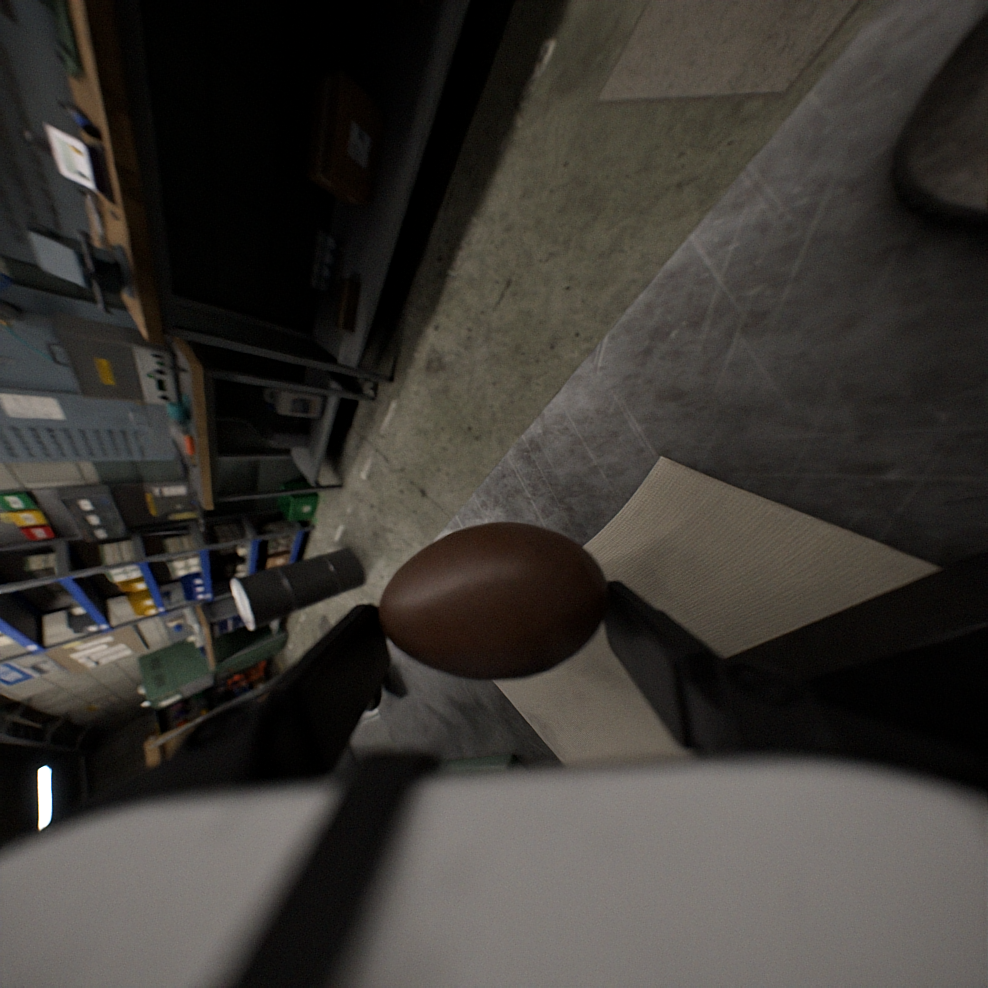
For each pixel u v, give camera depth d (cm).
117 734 493.4
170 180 102.3
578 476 13.8
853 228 7.7
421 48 87.0
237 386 168.6
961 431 7.3
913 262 7.2
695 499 11.0
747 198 8.8
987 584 6.6
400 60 92.5
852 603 8.9
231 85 94.6
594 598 7.0
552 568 6.9
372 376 144.9
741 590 10.6
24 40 73.6
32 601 205.2
